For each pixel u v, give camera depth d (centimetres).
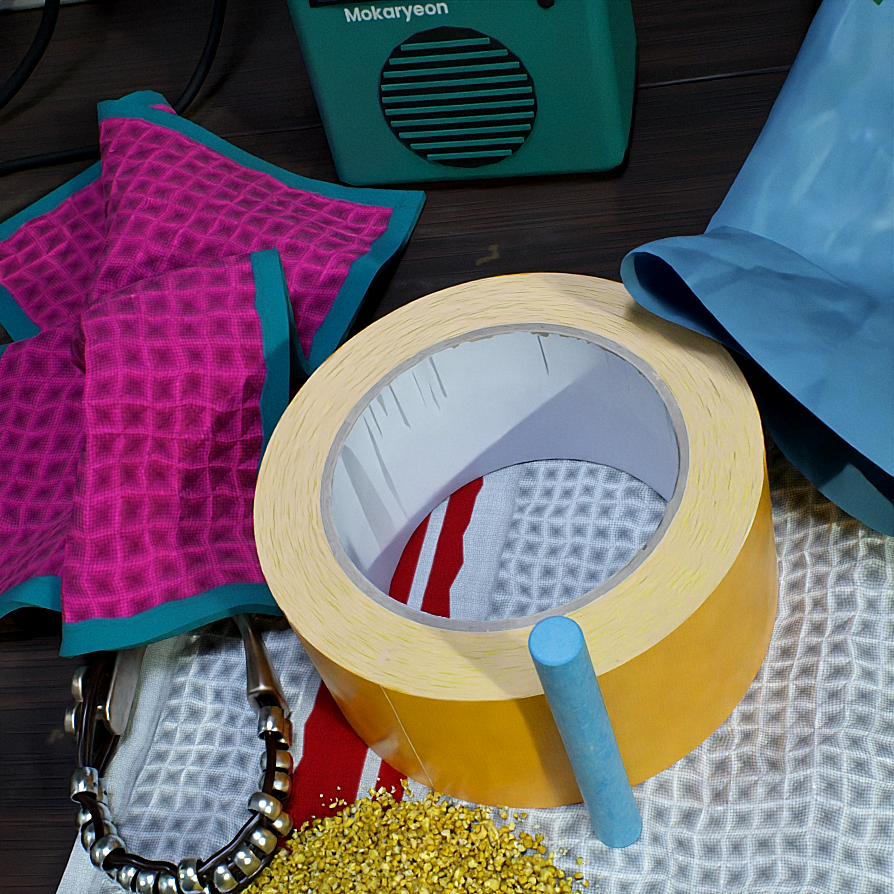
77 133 52.9
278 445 35.5
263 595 37.5
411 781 35.3
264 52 53.2
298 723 36.9
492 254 45.1
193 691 38.1
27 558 40.6
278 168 48.4
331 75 44.7
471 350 36.3
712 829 33.0
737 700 34.4
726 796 33.3
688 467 32.5
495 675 30.6
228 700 37.7
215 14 50.9
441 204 46.8
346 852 33.7
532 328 35.8
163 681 38.5
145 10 56.2
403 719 32.0
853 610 34.5
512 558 38.2
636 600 30.9
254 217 45.4
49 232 49.6
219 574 37.7
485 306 36.5
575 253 44.4
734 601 31.8
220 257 44.4
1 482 43.6
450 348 36.1
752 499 31.7
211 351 38.9
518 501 39.2
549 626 27.5
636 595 31.0
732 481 32.0
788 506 37.1
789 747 33.2
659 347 34.6
